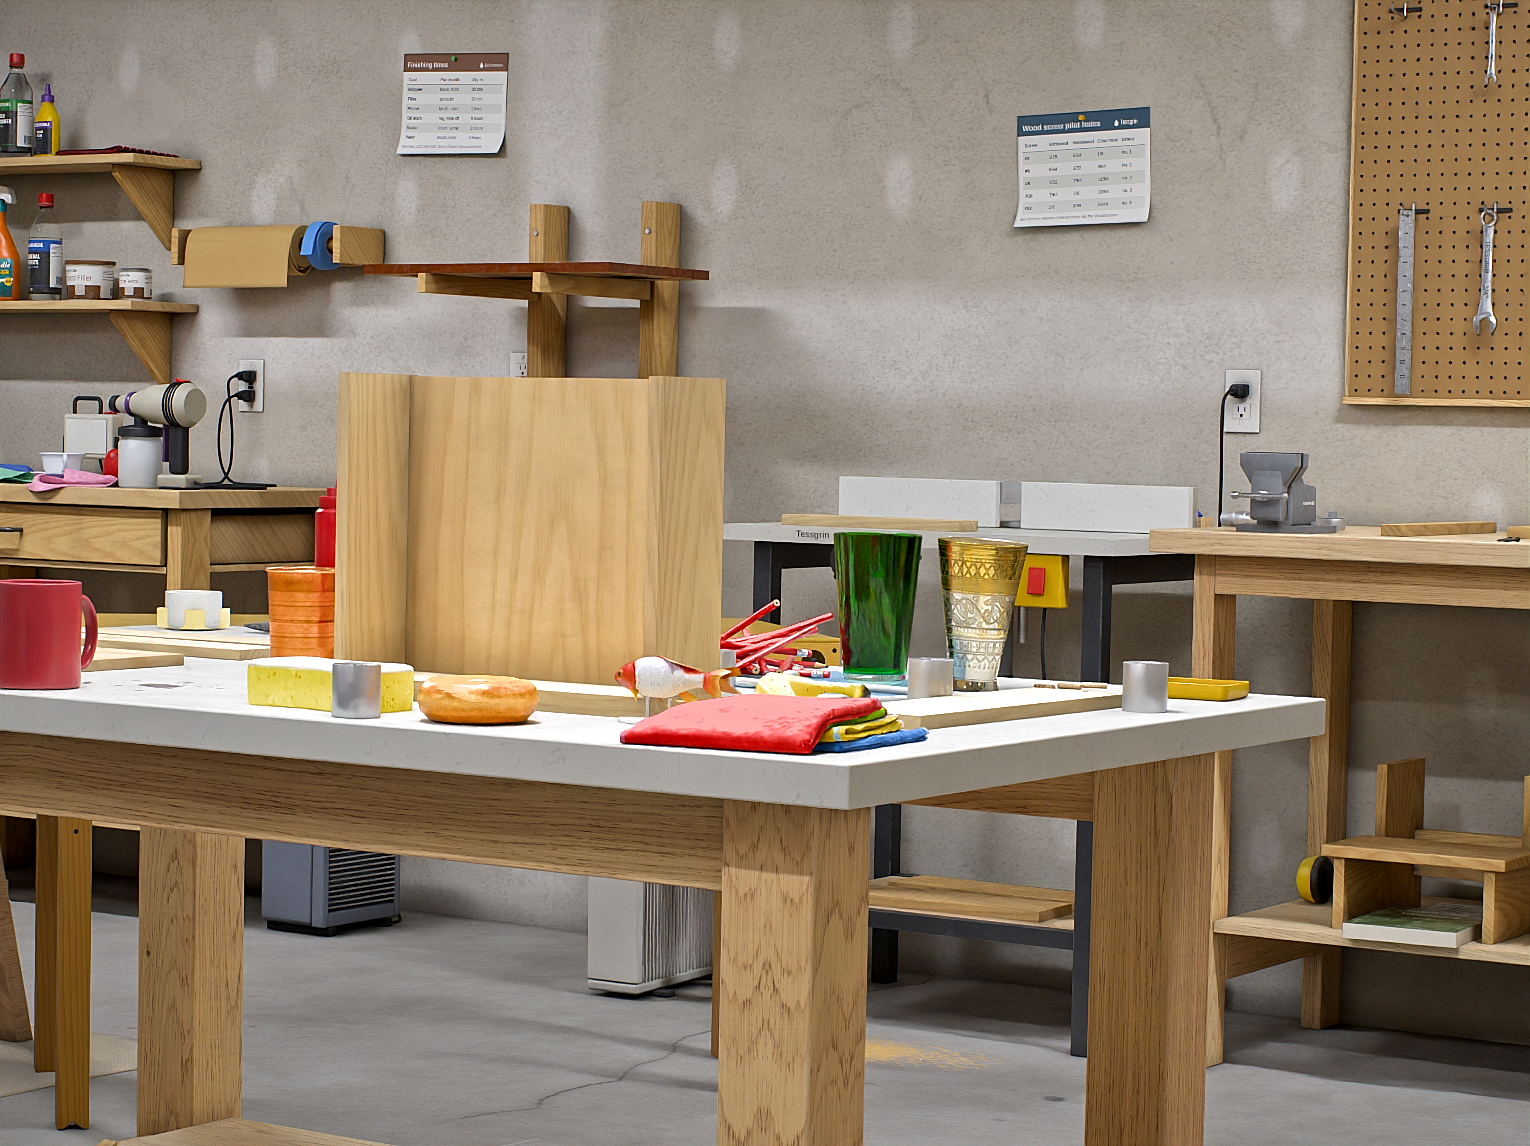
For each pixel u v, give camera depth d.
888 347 6.649
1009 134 6.493
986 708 3.000
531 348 7.008
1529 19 5.900
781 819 2.739
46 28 7.855
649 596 2.950
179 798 3.118
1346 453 6.134
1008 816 6.529
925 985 6.495
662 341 6.867
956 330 6.566
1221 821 5.705
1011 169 6.492
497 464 3.147
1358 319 6.104
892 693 3.299
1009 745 2.821
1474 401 5.968
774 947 2.745
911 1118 5.236
